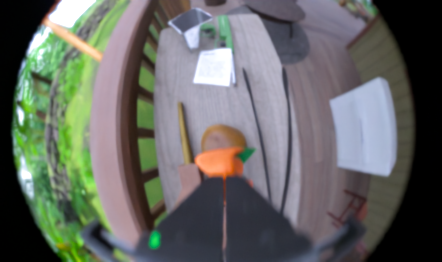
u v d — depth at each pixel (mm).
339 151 899
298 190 246
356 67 945
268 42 292
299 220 918
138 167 286
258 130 262
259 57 290
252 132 275
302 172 985
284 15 702
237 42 302
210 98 294
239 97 286
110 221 175
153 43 417
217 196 75
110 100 198
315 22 1100
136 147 293
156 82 317
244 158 197
